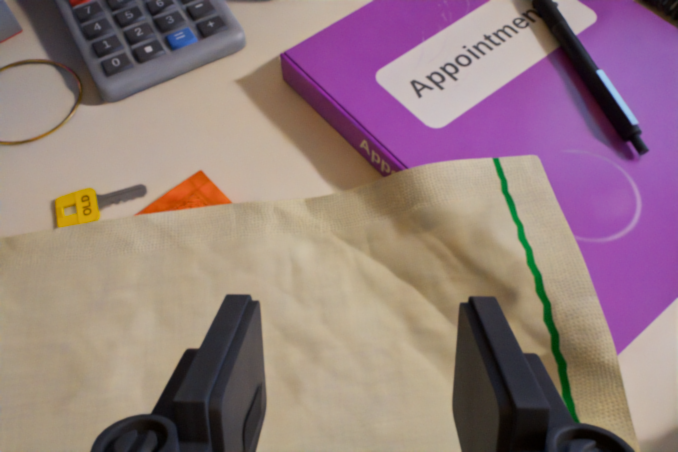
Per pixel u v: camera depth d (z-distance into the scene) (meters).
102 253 0.292
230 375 0.094
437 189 0.284
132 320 0.274
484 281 0.267
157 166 0.325
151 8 0.363
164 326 0.273
